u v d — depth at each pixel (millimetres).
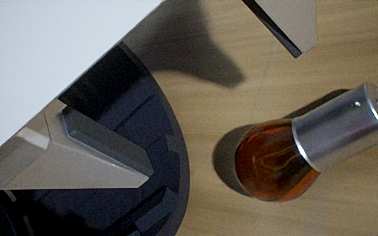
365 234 147
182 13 234
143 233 191
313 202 161
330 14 175
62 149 113
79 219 233
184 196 192
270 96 184
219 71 207
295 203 165
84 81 230
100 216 230
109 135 129
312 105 170
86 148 120
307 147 146
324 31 175
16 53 76
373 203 147
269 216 171
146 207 192
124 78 221
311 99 171
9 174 109
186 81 220
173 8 240
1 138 85
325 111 145
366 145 142
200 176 199
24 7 71
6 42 74
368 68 159
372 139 140
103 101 231
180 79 223
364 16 165
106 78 225
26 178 115
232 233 181
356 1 169
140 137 221
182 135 211
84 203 233
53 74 80
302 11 113
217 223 187
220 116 200
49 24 74
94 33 78
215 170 194
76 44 78
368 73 159
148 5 78
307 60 177
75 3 73
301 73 177
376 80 156
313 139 145
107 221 225
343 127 141
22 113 83
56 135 113
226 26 211
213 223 188
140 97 213
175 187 195
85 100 235
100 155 123
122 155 128
